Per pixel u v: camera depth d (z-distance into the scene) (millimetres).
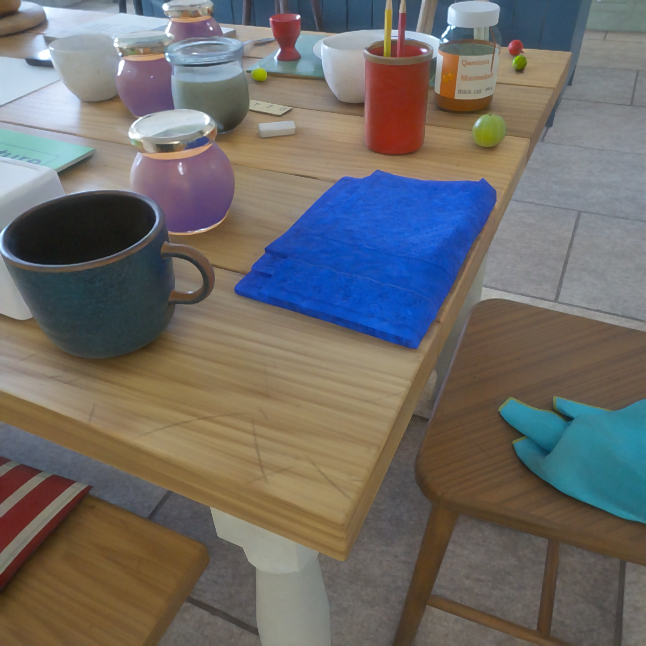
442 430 730
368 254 470
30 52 1019
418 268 451
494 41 693
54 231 411
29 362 407
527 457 677
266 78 876
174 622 1011
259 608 586
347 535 315
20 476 662
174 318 440
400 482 1213
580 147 2452
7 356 413
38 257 404
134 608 577
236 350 410
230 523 472
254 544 476
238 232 535
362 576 1063
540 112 736
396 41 638
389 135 637
